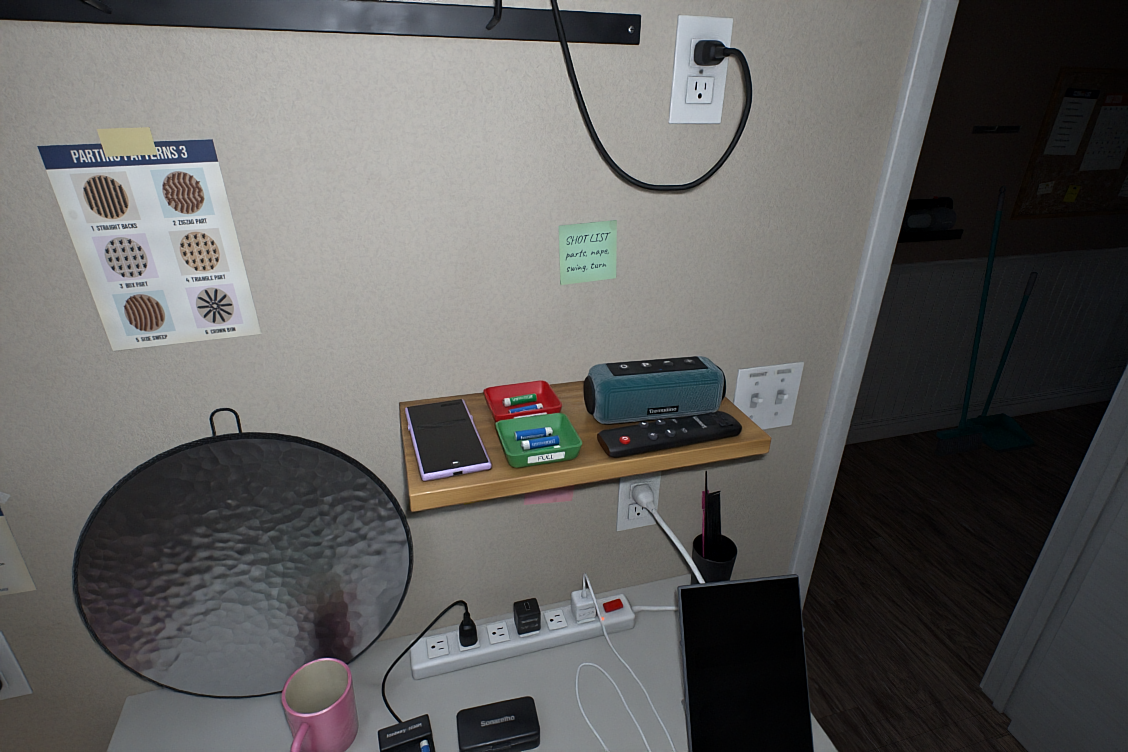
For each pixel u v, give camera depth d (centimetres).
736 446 71.7
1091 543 154.5
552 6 61.8
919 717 181.3
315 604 83.0
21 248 60.2
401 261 71.5
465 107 66.5
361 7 59.5
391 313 73.7
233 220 64.6
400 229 69.9
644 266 81.0
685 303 85.2
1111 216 304.0
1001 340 318.7
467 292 75.4
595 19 66.1
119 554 73.6
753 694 77.8
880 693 188.1
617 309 82.5
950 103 249.7
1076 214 294.0
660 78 71.3
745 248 84.3
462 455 66.3
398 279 72.2
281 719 82.6
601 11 66.5
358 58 61.8
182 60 57.7
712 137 76.2
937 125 252.3
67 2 53.2
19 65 54.5
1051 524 262.5
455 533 90.3
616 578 104.3
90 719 85.4
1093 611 151.3
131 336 66.3
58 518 72.4
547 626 93.9
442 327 76.3
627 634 96.5
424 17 61.4
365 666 90.3
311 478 77.6
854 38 76.2
